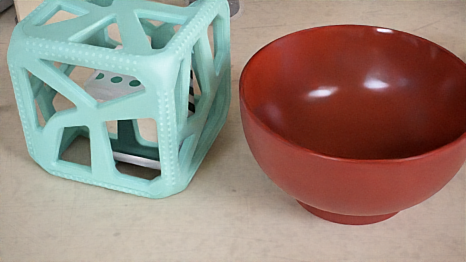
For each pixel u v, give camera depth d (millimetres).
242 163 429
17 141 448
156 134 400
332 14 565
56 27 377
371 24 552
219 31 422
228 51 433
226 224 390
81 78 501
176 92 378
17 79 383
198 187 413
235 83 493
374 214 359
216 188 413
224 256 373
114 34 546
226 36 425
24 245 381
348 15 563
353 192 340
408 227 387
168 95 358
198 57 397
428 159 332
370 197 342
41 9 391
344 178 335
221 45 428
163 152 378
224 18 416
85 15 386
